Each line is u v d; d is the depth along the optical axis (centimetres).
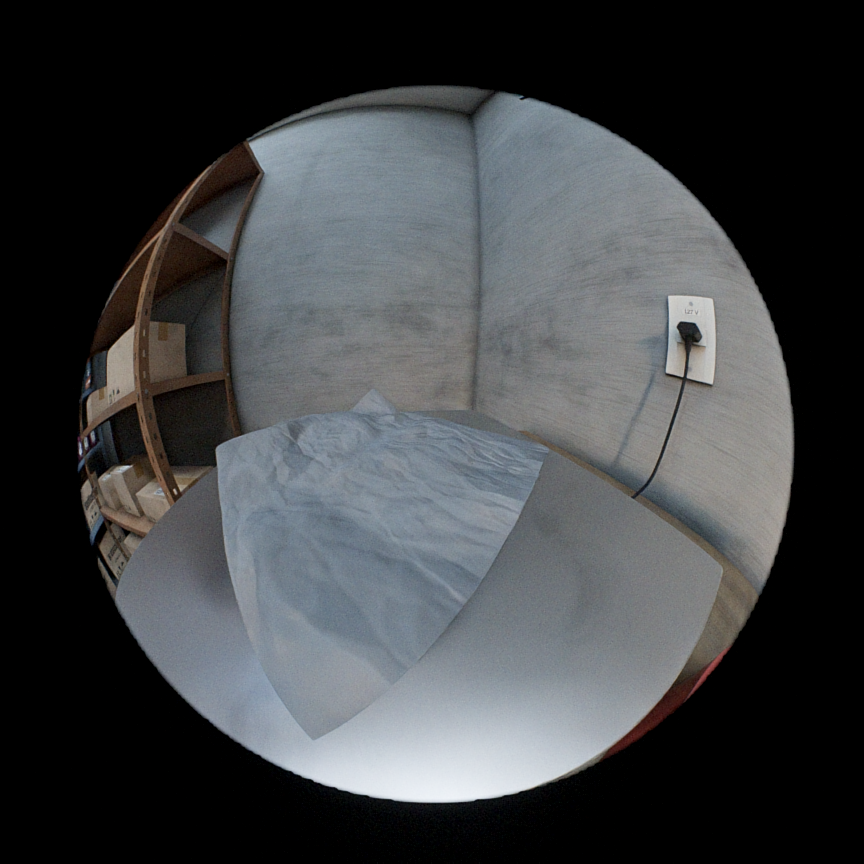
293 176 23.3
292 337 54.0
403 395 72.3
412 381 71.3
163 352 23.2
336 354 60.7
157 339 19.1
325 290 51.3
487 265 55.1
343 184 33.4
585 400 31.9
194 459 53.7
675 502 15.9
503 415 60.3
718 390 9.1
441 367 72.1
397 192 40.6
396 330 63.2
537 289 37.7
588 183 11.8
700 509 11.8
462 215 49.8
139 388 13.2
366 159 28.5
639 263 14.2
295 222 36.2
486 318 62.6
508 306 49.8
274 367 55.6
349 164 28.1
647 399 20.2
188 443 50.6
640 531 6.6
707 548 8.6
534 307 40.3
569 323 32.0
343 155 24.1
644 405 20.8
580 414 33.4
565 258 27.3
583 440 33.2
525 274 39.9
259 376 54.7
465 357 72.9
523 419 51.1
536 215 28.5
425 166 35.6
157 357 21.1
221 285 36.0
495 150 24.1
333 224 41.4
